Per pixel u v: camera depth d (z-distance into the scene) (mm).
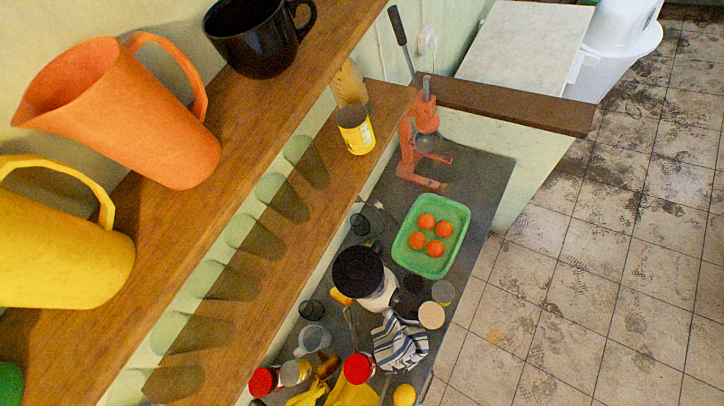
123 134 271
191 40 420
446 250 1078
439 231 1089
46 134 326
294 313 1060
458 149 1261
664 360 1451
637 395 1418
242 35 340
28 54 293
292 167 732
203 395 538
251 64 376
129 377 542
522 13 1579
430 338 965
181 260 321
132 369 541
